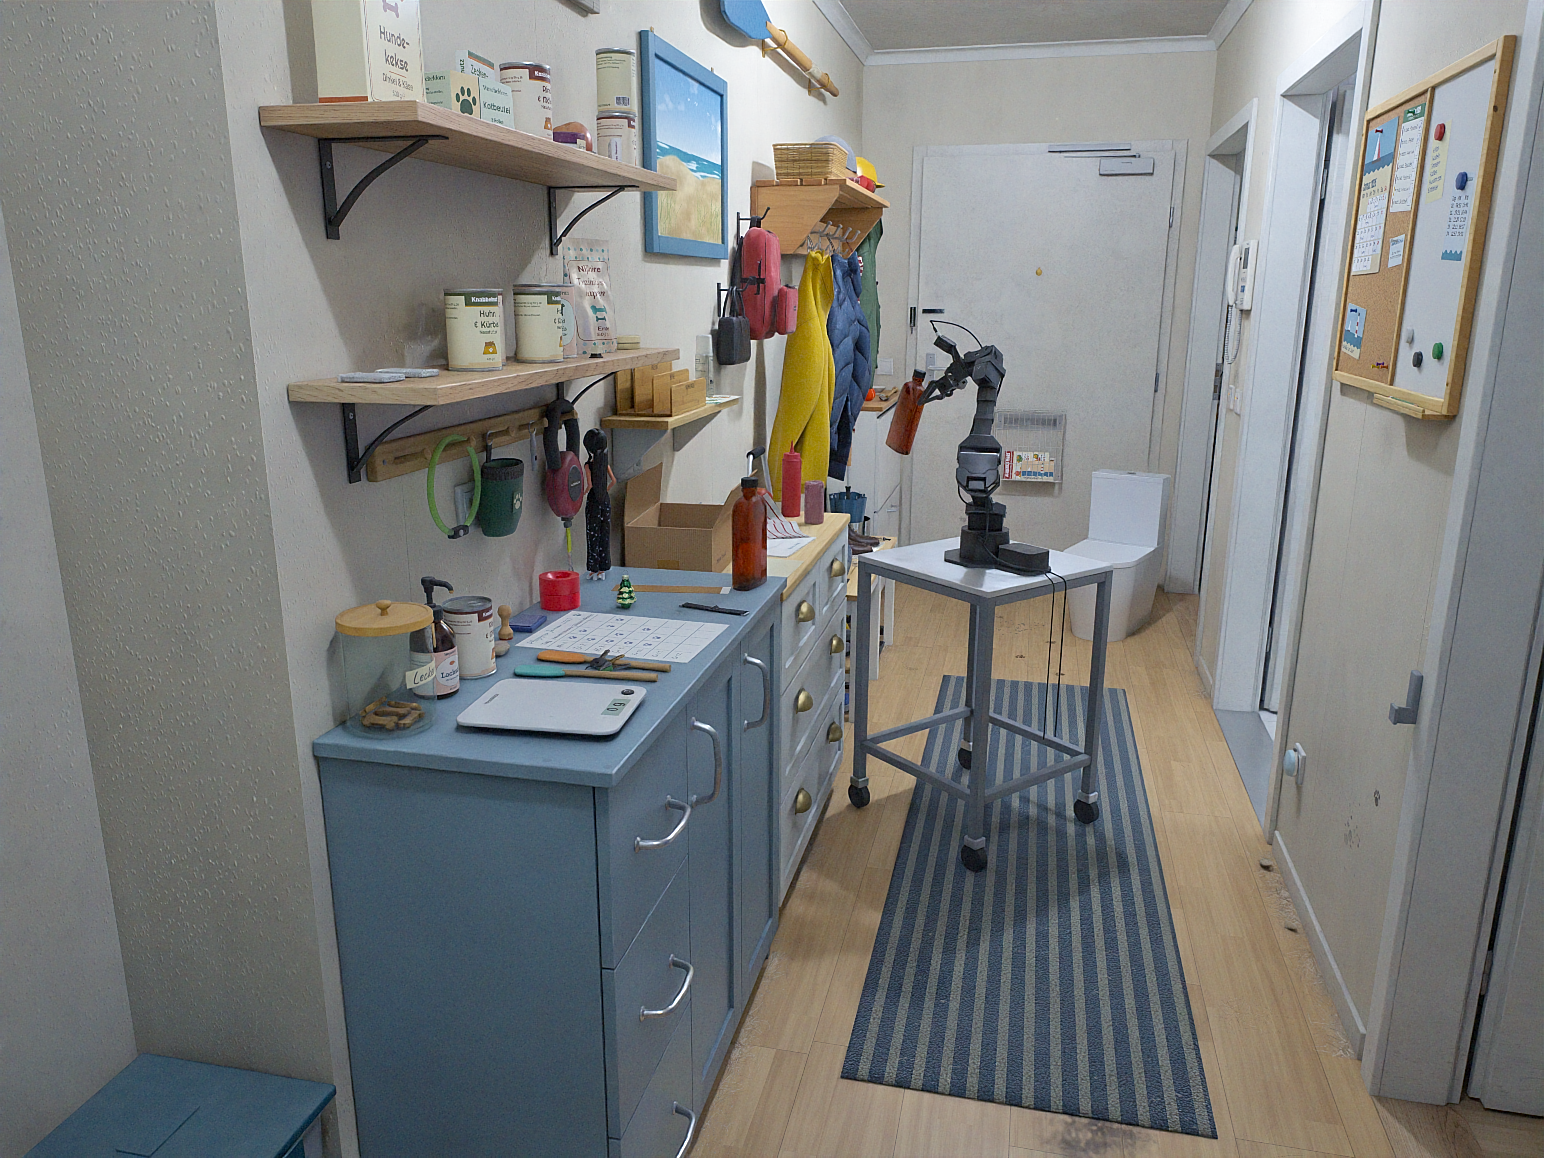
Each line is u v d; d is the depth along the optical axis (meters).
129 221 1.279
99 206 1.283
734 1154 1.892
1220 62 4.777
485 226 1.796
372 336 1.510
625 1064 1.482
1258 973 2.397
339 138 1.362
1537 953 1.902
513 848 1.407
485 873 1.426
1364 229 2.408
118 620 1.422
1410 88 2.140
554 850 1.393
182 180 1.251
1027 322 5.299
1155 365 5.213
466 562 1.802
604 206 2.274
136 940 1.549
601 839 1.376
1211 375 5.126
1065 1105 2.002
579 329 1.926
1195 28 4.712
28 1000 1.417
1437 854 1.900
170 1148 1.396
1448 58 2.001
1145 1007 2.276
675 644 1.815
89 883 1.501
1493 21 1.804
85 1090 1.515
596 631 1.883
